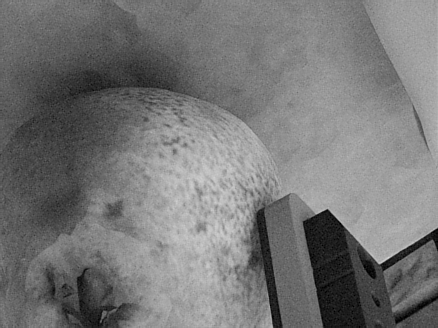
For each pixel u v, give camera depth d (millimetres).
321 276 157
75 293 155
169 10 196
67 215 154
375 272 165
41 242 155
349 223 253
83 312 155
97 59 202
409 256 953
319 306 154
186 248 158
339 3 201
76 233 152
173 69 207
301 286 153
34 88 205
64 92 207
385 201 249
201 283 159
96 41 198
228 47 205
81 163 160
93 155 161
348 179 241
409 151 237
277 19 201
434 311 905
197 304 158
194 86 211
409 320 919
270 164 183
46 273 155
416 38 72
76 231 152
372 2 80
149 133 165
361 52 211
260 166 177
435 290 921
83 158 161
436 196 251
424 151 238
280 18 201
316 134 228
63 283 155
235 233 166
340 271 156
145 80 208
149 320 153
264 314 172
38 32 194
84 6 192
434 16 69
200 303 158
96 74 205
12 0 188
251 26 202
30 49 197
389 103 224
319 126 226
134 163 160
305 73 213
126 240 153
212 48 204
